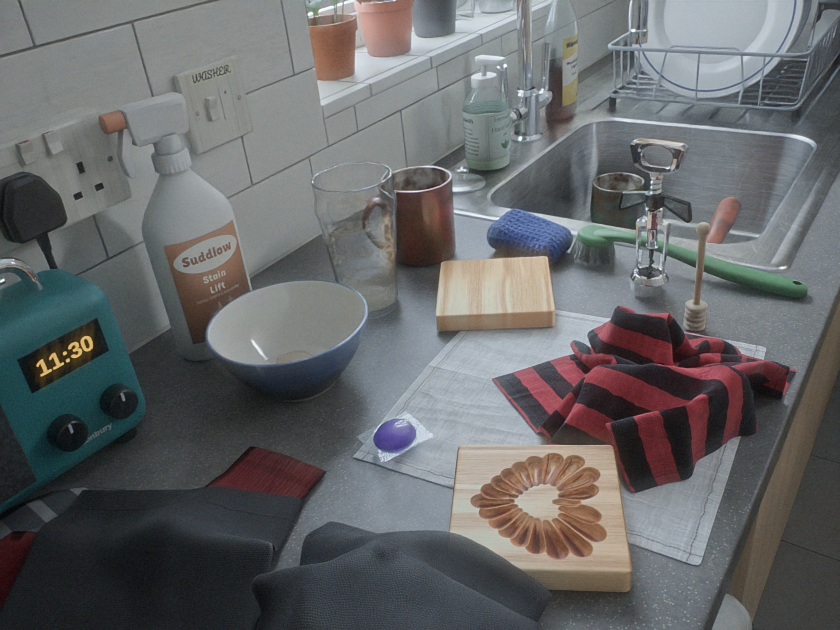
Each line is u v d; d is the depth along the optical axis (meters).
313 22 1.076
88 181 0.676
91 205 0.684
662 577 0.498
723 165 1.223
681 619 0.470
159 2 0.736
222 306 0.752
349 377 0.724
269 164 0.906
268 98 0.880
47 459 0.599
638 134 1.281
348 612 0.407
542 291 0.784
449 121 1.209
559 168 1.243
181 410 0.704
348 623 0.401
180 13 0.758
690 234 1.264
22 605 0.516
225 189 0.858
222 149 0.841
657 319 0.639
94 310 0.598
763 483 0.570
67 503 0.604
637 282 0.779
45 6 0.647
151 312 0.811
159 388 0.738
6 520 0.597
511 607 0.463
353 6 1.210
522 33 1.153
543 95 1.247
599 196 1.246
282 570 0.462
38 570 0.534
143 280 0.794
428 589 0.415
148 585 0.511
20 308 0.574
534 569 0.488
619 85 1.378
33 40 0.647
